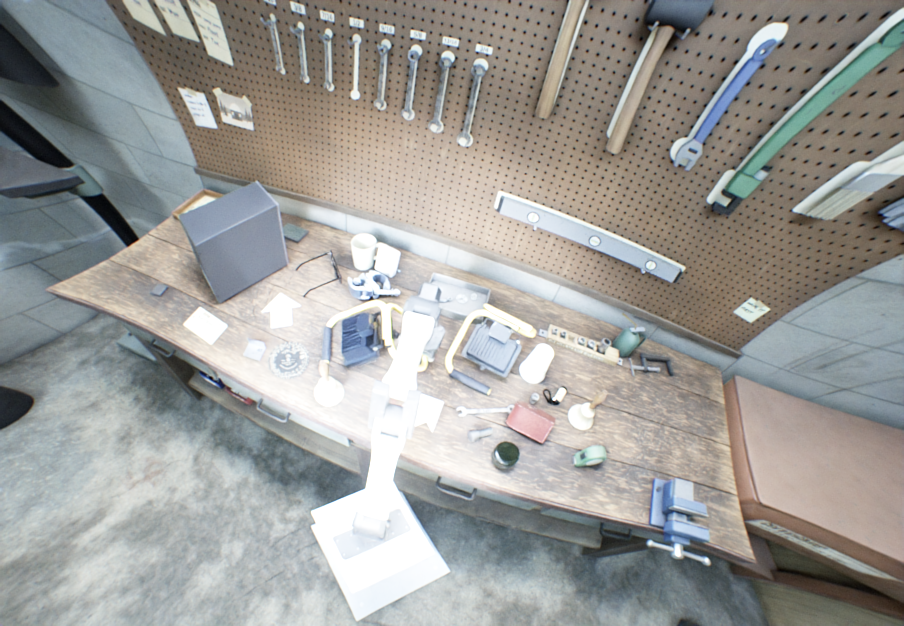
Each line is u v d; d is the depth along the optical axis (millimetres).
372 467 752
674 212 937
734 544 899
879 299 935
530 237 1180
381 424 742
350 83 941
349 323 1059
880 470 1095
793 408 1200
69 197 1689
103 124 1371
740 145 750
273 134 1142
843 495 1014
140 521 1393
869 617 1345
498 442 1014
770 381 1274
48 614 1247
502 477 954
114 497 1432
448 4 727
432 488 1584
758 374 1268
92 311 1925
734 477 1070
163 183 1532
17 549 1333
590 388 1164
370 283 1217
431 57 833
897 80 649
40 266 1686
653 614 1486
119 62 1131
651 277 1127
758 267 948
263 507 1532
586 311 1352
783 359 1176
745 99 691
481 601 1441
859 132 695
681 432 1109
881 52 606
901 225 773
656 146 824
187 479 1522
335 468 1733
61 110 1396
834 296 956
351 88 953
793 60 644
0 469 1469
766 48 613
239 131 1166
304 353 1076
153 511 1419
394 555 838
